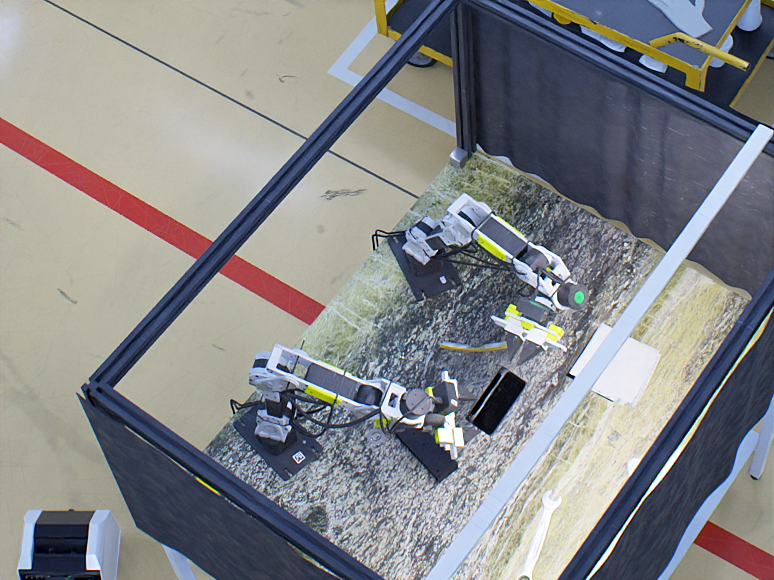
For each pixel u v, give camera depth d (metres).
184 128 5.811
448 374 4.162
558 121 4.243
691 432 4.007
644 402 4.069
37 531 4.610
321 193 5.594
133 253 5.492
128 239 5.529
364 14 6.086
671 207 4.181
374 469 4.009
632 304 3.423
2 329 5.337
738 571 4.637
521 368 4.157
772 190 3.856
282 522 3.196
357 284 4.351
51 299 5.398
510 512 3.910
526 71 4.193
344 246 5.452
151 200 5.625
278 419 3.891
